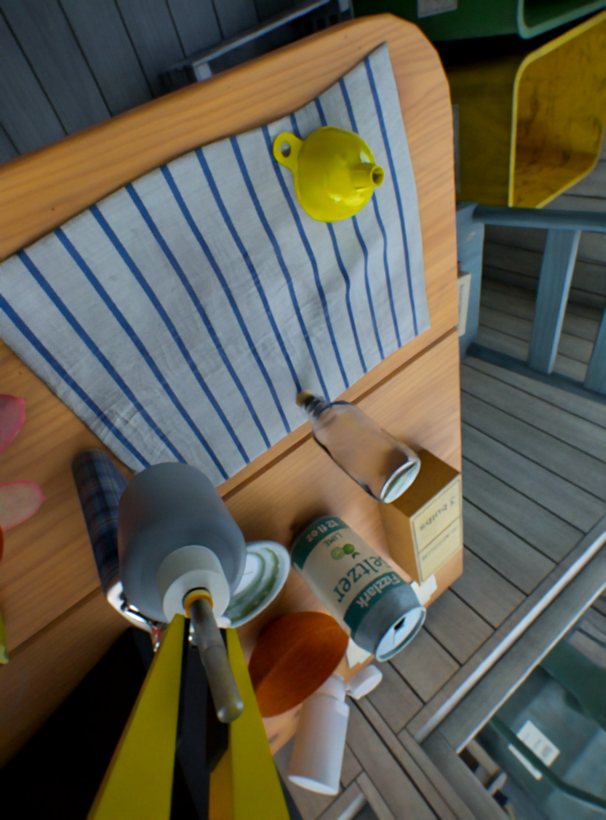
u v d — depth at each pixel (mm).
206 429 307
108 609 330
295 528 418
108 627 339
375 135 279
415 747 640
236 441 327
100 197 211
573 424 958
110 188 212
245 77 223
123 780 78
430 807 603
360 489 451
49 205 201
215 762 94
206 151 227
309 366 335
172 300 253
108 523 215
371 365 374
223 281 265
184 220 237
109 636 343
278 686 478
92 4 734
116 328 241
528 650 744
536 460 920
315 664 494
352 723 682
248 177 246
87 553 297
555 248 744
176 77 767
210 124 224
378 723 673
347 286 315
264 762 92
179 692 99
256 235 264
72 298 223
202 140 225
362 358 364
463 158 912
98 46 761
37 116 756
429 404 454
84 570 302
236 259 264
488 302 1345
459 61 922
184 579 124
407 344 391
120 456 278
